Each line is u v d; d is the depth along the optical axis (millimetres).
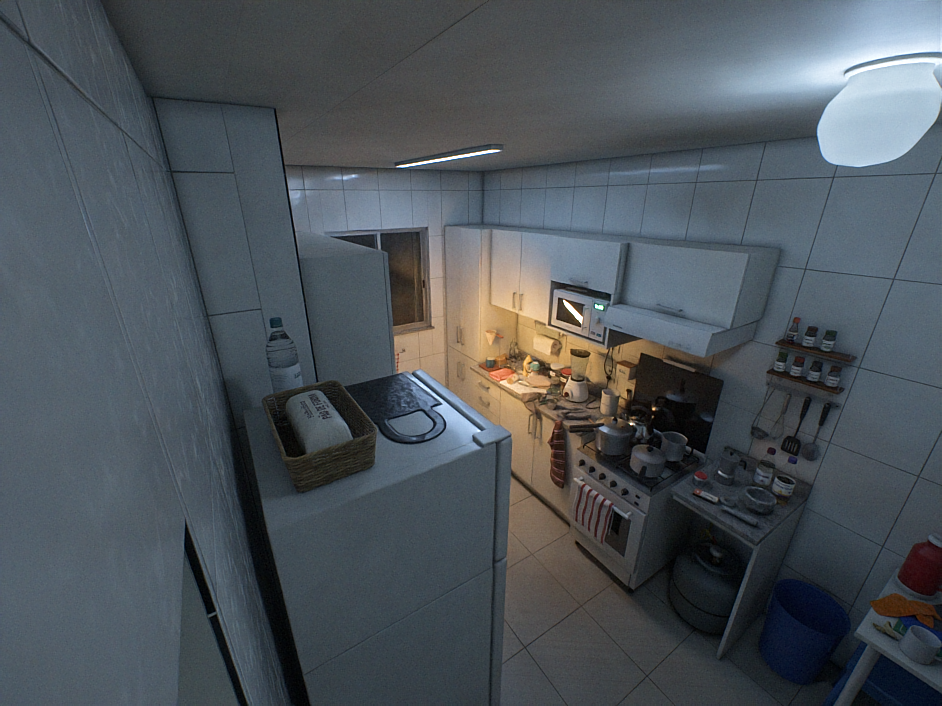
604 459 2447
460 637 1313
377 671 1142
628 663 2122
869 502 1854
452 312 3969
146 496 215
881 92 766
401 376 1526
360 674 1108
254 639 553
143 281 356
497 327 3724
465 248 3534
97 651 126
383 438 1137
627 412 2871
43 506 115
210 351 1116
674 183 2320
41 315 142
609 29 620
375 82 890
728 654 2160
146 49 685
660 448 2549
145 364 287
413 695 1273
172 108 1022
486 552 1244
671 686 2021
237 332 1264
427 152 2237
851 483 1897
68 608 116
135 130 561
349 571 971
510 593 2504
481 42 667
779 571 2253
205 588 325
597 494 2386
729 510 1935
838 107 823
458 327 3894
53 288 158
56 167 195
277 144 1165
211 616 335
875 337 1725
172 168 1058
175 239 816
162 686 174
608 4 540
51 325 148
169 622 204
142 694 152
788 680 2039
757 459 2233
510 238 3165
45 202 171
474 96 1019
